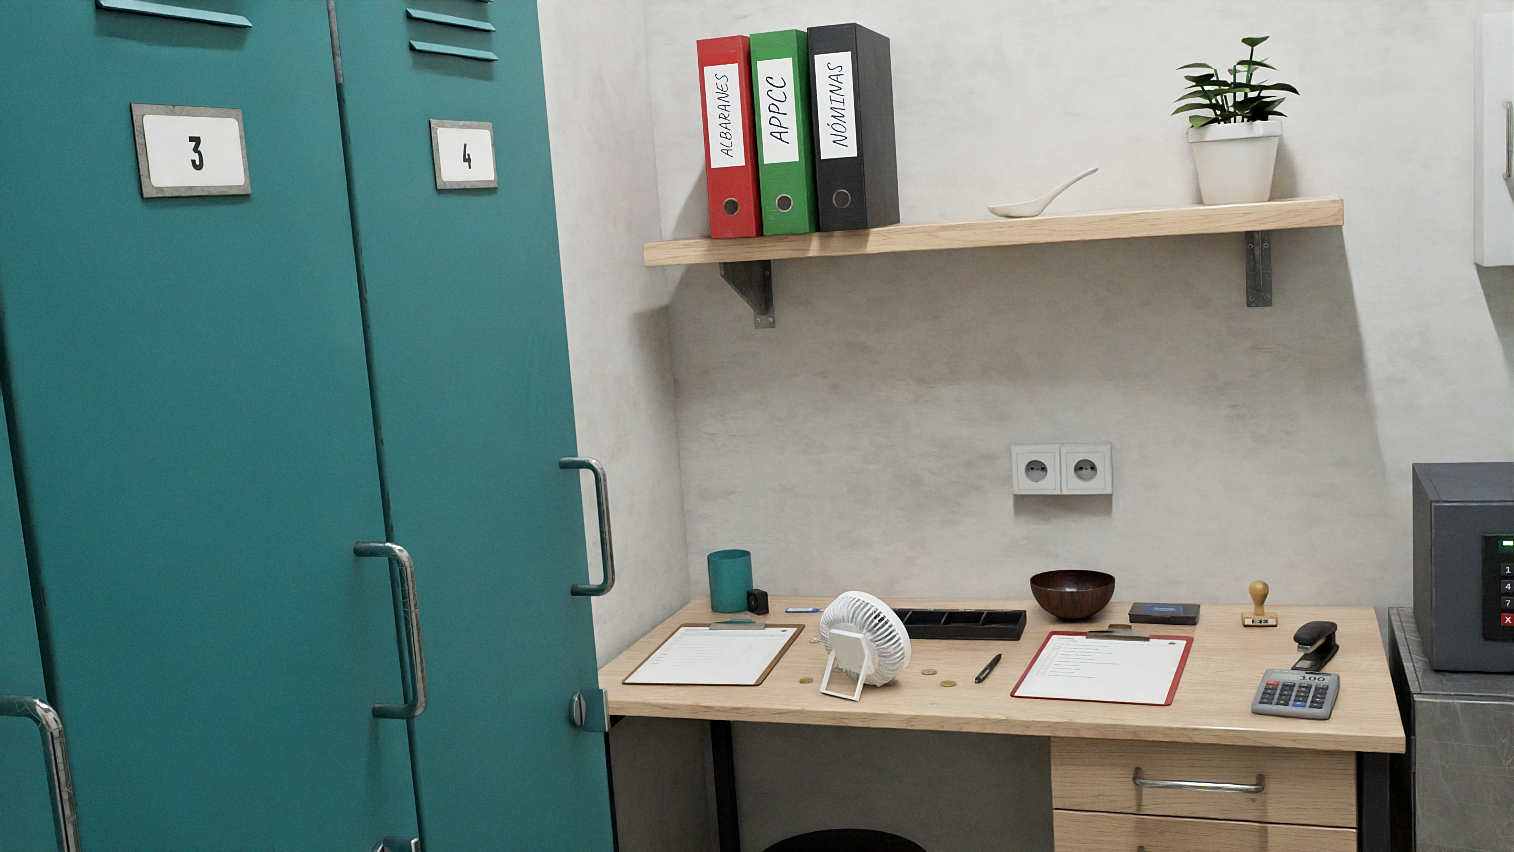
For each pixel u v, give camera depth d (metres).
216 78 0.851
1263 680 2.101
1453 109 2.315
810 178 2.389
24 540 0.723
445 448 1.077
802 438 2.749
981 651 2.381
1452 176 2.330
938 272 2.617
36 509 0.721
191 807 0.819
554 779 1.228
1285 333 2.447
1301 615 2.447
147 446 0.793
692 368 2.797
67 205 0.743
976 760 2.740
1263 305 2.448
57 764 0.680
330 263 0.950
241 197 0.869
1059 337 2.567
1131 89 2.464
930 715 2.114
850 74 2.317
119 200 0.777
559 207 2.376
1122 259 2.512
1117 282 2.521
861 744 2.809
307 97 0.931
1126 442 2.559
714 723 2.842
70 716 0.738
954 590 2.701
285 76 0.910
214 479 0.842
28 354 0.718
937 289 2.622
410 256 1.039
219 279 0.850
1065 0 2.475
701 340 2.782
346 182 0.978
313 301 0.932
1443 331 2.370
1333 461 2.455
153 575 0.795
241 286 0.868
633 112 2.661
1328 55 2.359
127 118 0.784
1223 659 2.257
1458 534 2.093
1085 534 2.608
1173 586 2.573
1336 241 2.400
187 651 0.818
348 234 0.969
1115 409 2.556
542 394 1.222
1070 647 2.353
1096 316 2.541
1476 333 2.355
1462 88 2.306
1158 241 2.489
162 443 0.803
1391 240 2.373
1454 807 2.047
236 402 0.861
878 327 2.668
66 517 0.739
